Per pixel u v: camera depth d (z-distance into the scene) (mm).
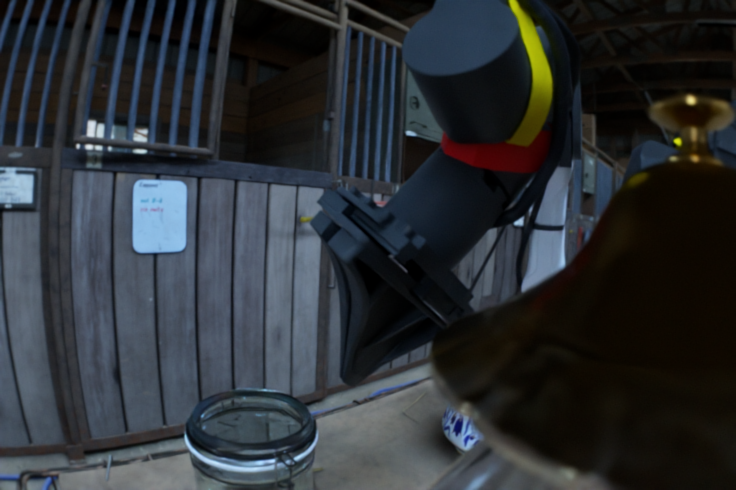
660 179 78
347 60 2066
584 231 5001
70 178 1192
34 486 953
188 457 338
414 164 2739
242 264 1705
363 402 530
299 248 1899
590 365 62
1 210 1074
